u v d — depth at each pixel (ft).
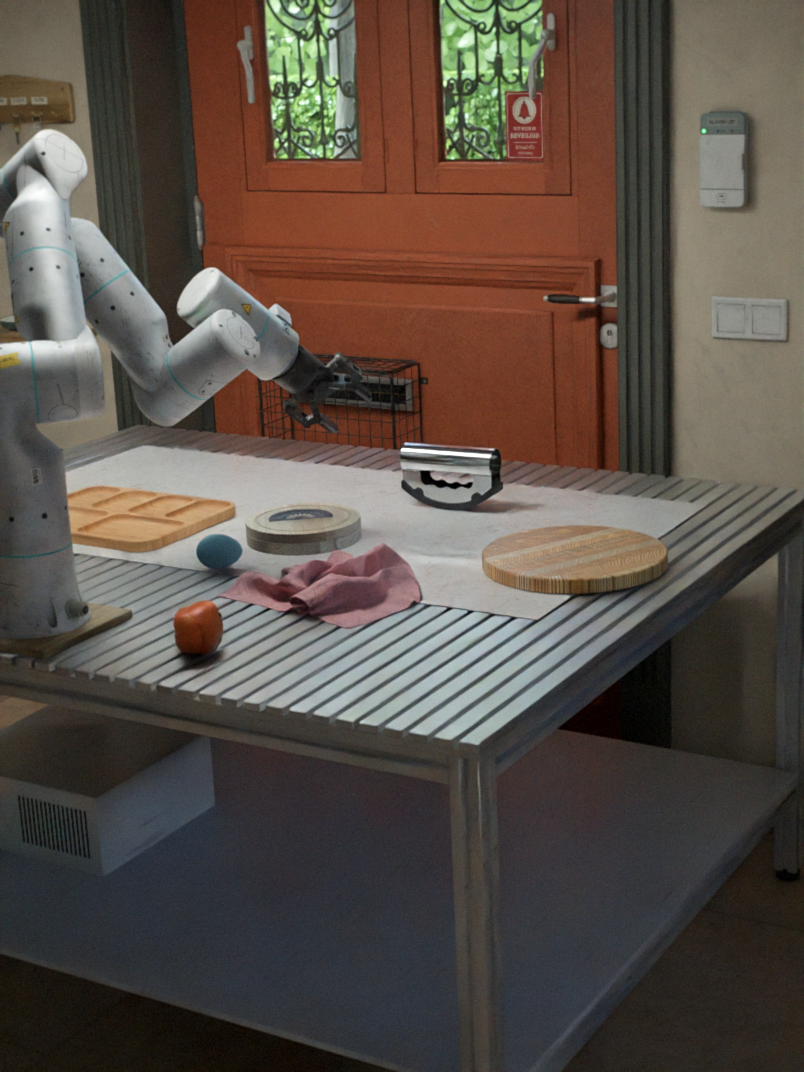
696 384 11.788
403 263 13.262
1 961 10.967
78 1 13.511
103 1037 10.099
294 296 13.948
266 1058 9.823
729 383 11.669
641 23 11.241
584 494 11.003
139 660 8.551
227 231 14.059
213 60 13.704
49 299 8.754
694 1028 9.918
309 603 8.979
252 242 13.967
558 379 12.970
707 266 11.534
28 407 8.559
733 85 11.135
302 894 9.979
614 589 9.188
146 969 9.271
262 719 7.960
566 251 12.626
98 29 13.398
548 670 8.188
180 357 9.454
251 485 11.571
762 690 12.133
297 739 7.970
